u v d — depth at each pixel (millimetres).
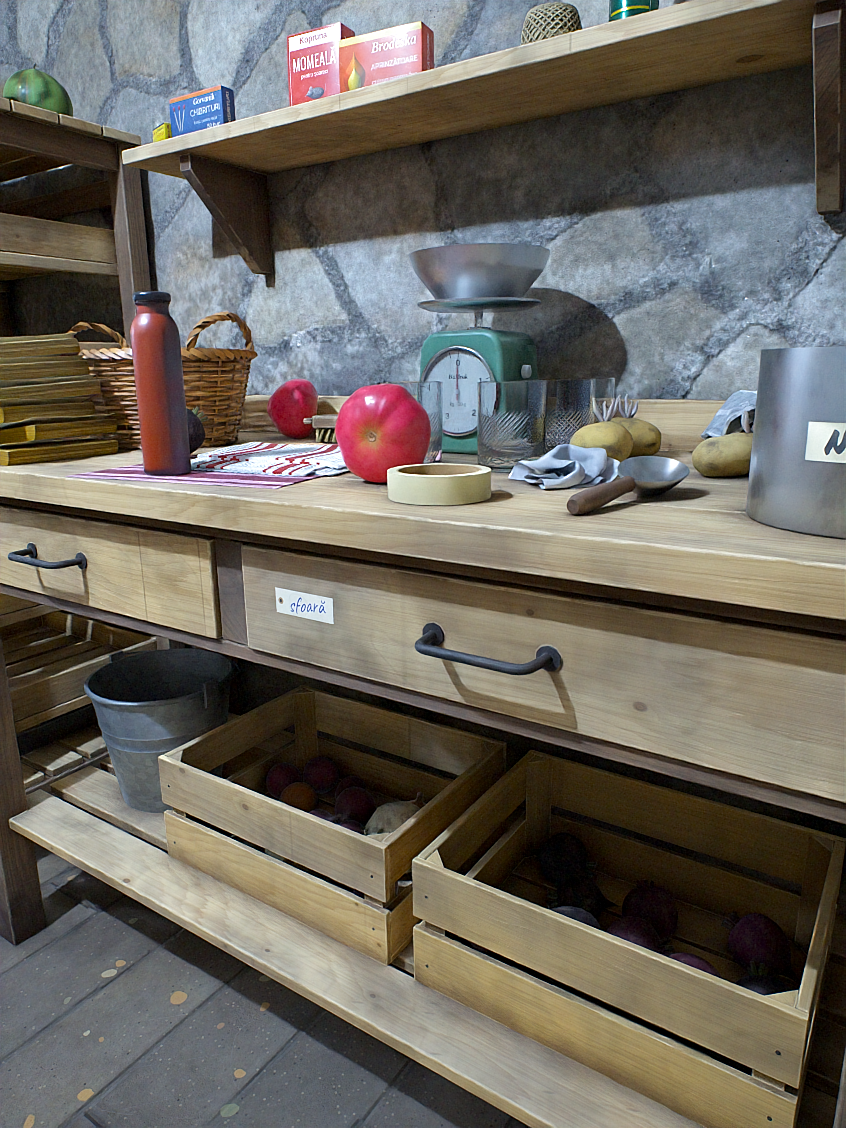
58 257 1471
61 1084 1079
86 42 1573
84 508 878
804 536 534
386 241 1283
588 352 1131
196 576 844
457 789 1063
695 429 1043
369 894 955
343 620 736
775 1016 690
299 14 1285
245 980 1259
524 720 653
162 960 1303
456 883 870
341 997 920
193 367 1138
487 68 923
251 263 1395
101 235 1536
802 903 966
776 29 811
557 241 1126
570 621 601
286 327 1442
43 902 1450
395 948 976
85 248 1512
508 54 905
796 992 706
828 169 865
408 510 652
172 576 868
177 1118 1028
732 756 552
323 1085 1072
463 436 1055
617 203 1067
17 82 1439
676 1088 765
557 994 824
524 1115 779
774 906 990
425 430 776
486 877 1055
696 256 1026
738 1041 716
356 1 1220
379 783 1338
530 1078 812
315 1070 1095
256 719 1302
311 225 1364
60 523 971
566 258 1122
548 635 615
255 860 1071
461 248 959
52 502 911
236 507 737
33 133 1362
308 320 1411
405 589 686
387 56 1077
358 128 1126
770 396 557
